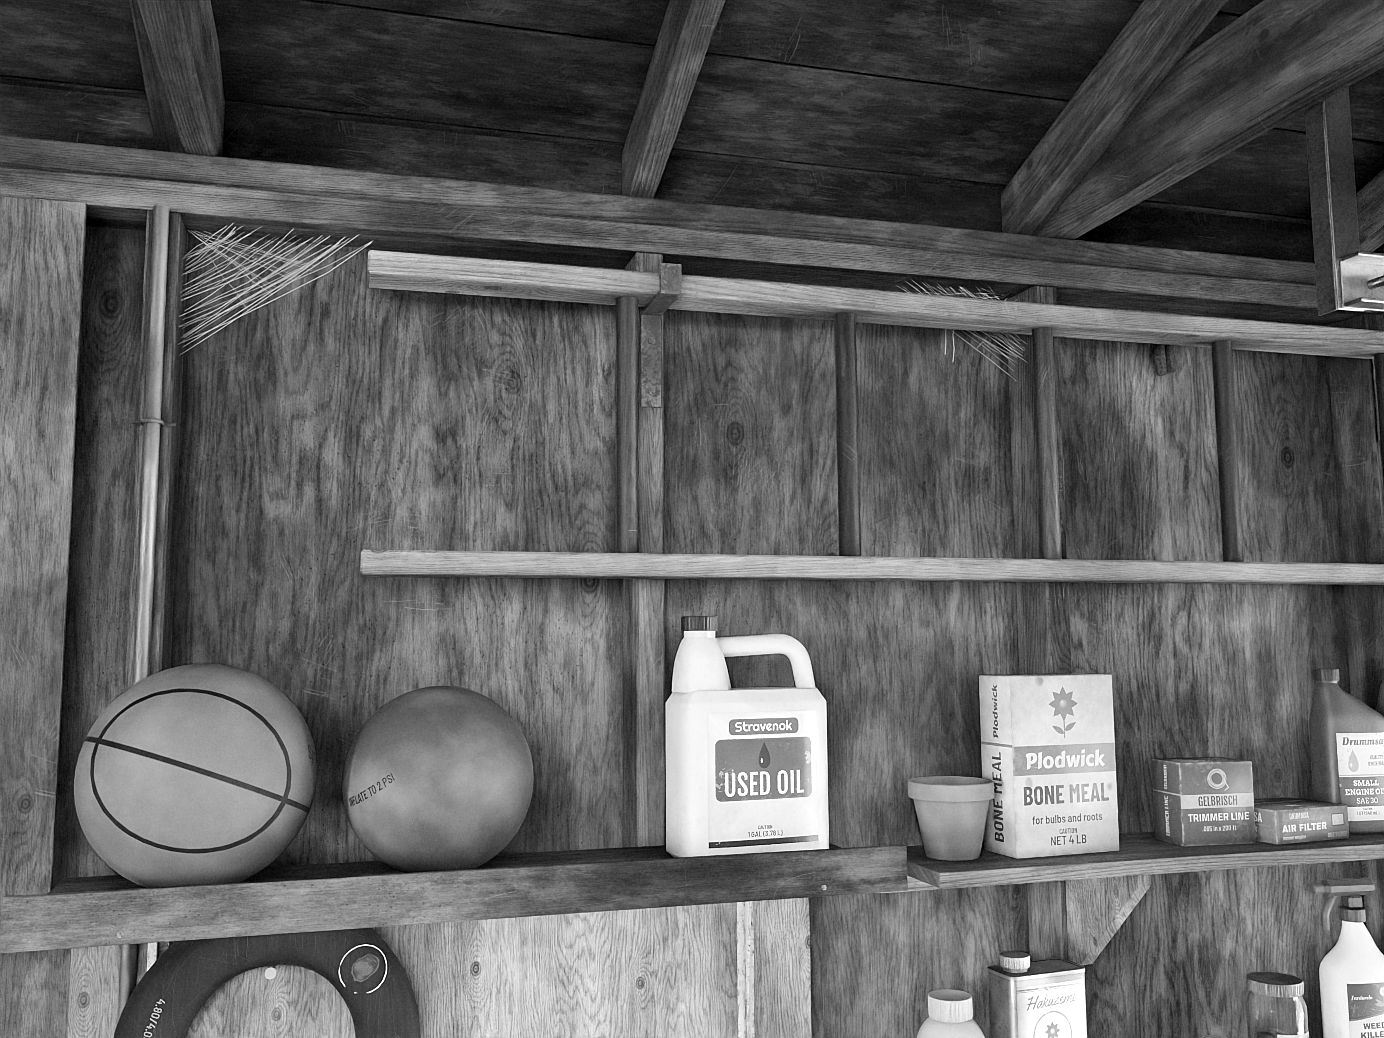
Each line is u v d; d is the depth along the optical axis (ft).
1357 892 5.767
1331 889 5.737
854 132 5.888
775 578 5.318
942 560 5.427
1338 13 4.402
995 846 5.326
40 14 4.811
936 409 6.160
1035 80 5.685
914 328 6.176
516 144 5.701
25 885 4.527
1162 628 6.388
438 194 5.279
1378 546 6.507
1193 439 6.572
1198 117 5.116
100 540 5.020
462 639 5.382
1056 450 5.738
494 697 5.393
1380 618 6.483
